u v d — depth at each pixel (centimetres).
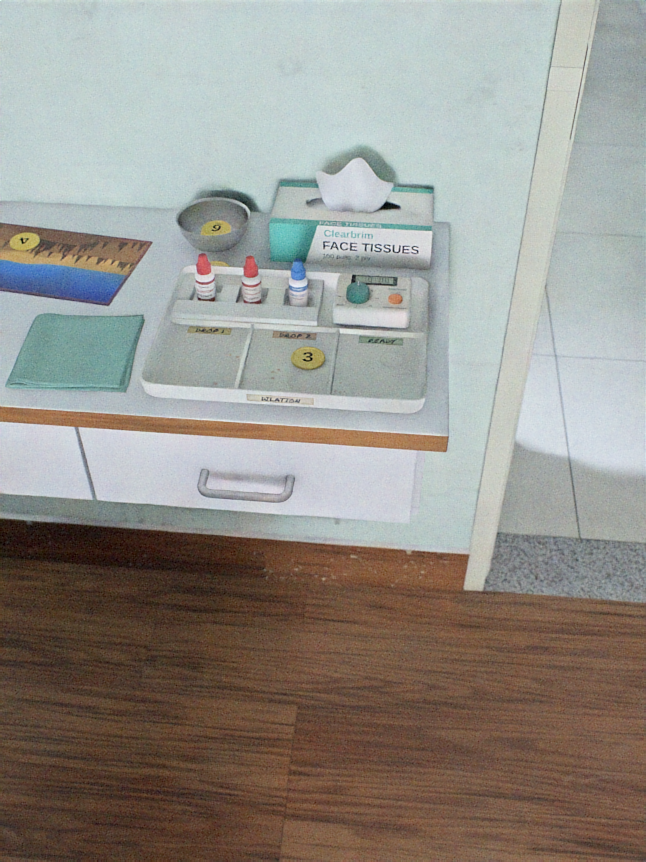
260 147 117.7
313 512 104.6
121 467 102.6
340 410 94.8
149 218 123.0
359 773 149.5
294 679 162.3
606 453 203.6
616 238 269.1
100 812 144.8
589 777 148.8
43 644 167.6
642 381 221.6
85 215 123.7
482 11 103.4
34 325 104.4
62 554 179.6
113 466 102.6
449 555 167.9
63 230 120.5
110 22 108.4
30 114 117.6
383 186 111.8
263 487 102.5
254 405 95.4
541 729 155.1
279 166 119.3
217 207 120.8
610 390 219.2
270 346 102.0
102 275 112.7
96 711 157.7
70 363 99.9
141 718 156.8
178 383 97.4
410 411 93.6
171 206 125.0
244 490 103.2
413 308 107.2
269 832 142.5
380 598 175.1
